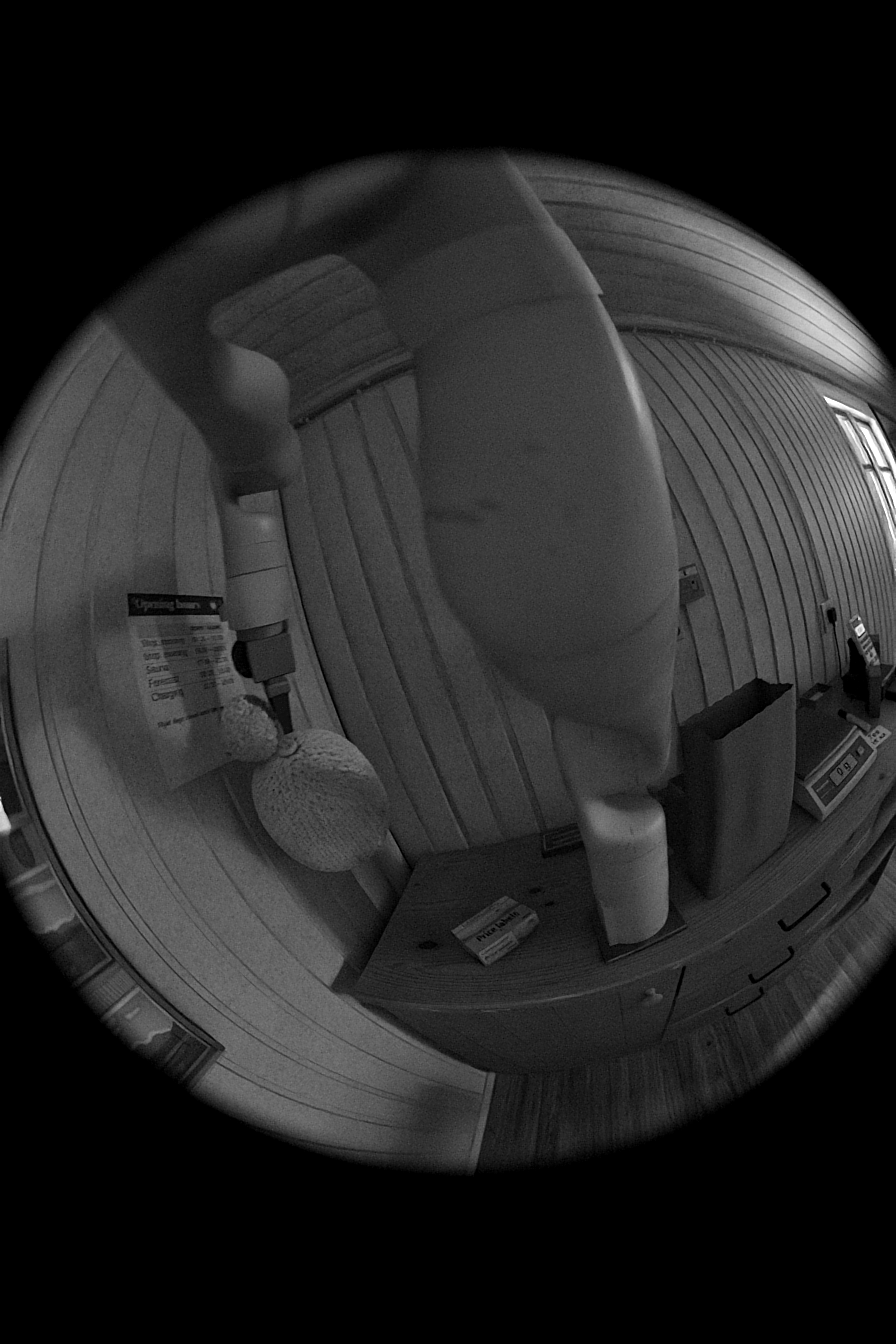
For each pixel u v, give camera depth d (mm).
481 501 77
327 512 671
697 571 545
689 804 326
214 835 290
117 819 152
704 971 209
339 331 442
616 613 85
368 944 447
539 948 327
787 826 247
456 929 376
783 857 228
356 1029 247
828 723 323
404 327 57
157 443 264
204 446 406
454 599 106
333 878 470
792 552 503
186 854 230
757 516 518
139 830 181
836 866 159
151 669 275
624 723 147
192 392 55
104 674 194
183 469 348
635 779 247
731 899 236
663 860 260
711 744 260
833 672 497
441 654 662
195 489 388
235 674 441
